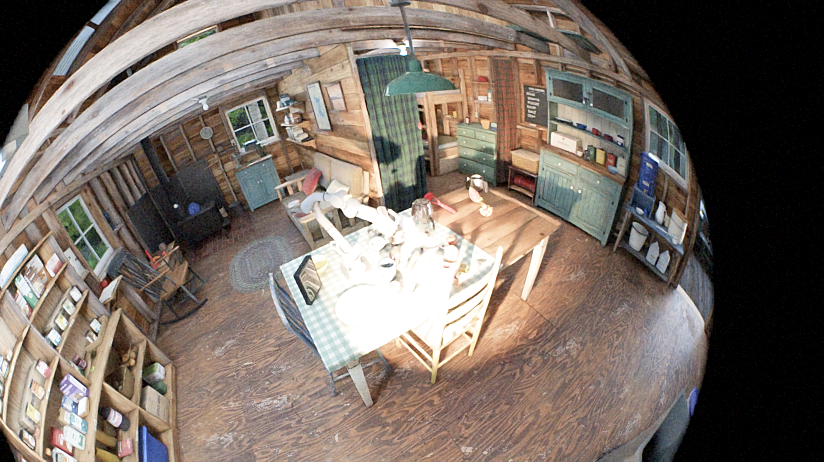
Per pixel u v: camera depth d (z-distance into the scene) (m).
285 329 2.307
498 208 1.635
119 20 0.796
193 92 1.725
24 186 0.595
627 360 1.155
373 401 1.651
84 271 1.682
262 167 4.221
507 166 3.105
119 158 2.802
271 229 3.849
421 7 1.419
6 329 0.526
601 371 1.225
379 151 2.316
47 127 0.335
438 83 0.814
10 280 0.541
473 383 1.551
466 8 0.682
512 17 0.725
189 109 2.580
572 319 1.610
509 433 1.236
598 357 1.306
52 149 0.652
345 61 1.703
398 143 2.337
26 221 0.841
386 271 1.301
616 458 0.486
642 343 1.153
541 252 1.525
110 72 0.401
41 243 0.908
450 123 4.109
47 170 0.696
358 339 1.139
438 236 1.541
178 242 4.621
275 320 2.418
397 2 0.621
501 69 2.120
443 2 0.646
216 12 0.455
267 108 4.025
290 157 4.821
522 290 1.969
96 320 1.482
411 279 1.329
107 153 1.947
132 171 3.390
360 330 1.172
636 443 0.411
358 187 2.564
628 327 1.318
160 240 3.768
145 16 1.232
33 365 0.674
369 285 1.369
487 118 3.076
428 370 1.715
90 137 1.098
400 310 1.200
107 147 1.572
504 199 1.708
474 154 3.398
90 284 1.814
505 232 1.429
